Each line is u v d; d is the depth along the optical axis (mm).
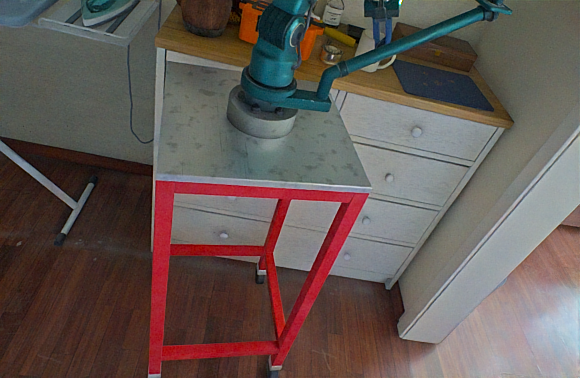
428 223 1502
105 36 1053
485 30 1455
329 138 900
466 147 1273
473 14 795
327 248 928
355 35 1382
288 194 782
